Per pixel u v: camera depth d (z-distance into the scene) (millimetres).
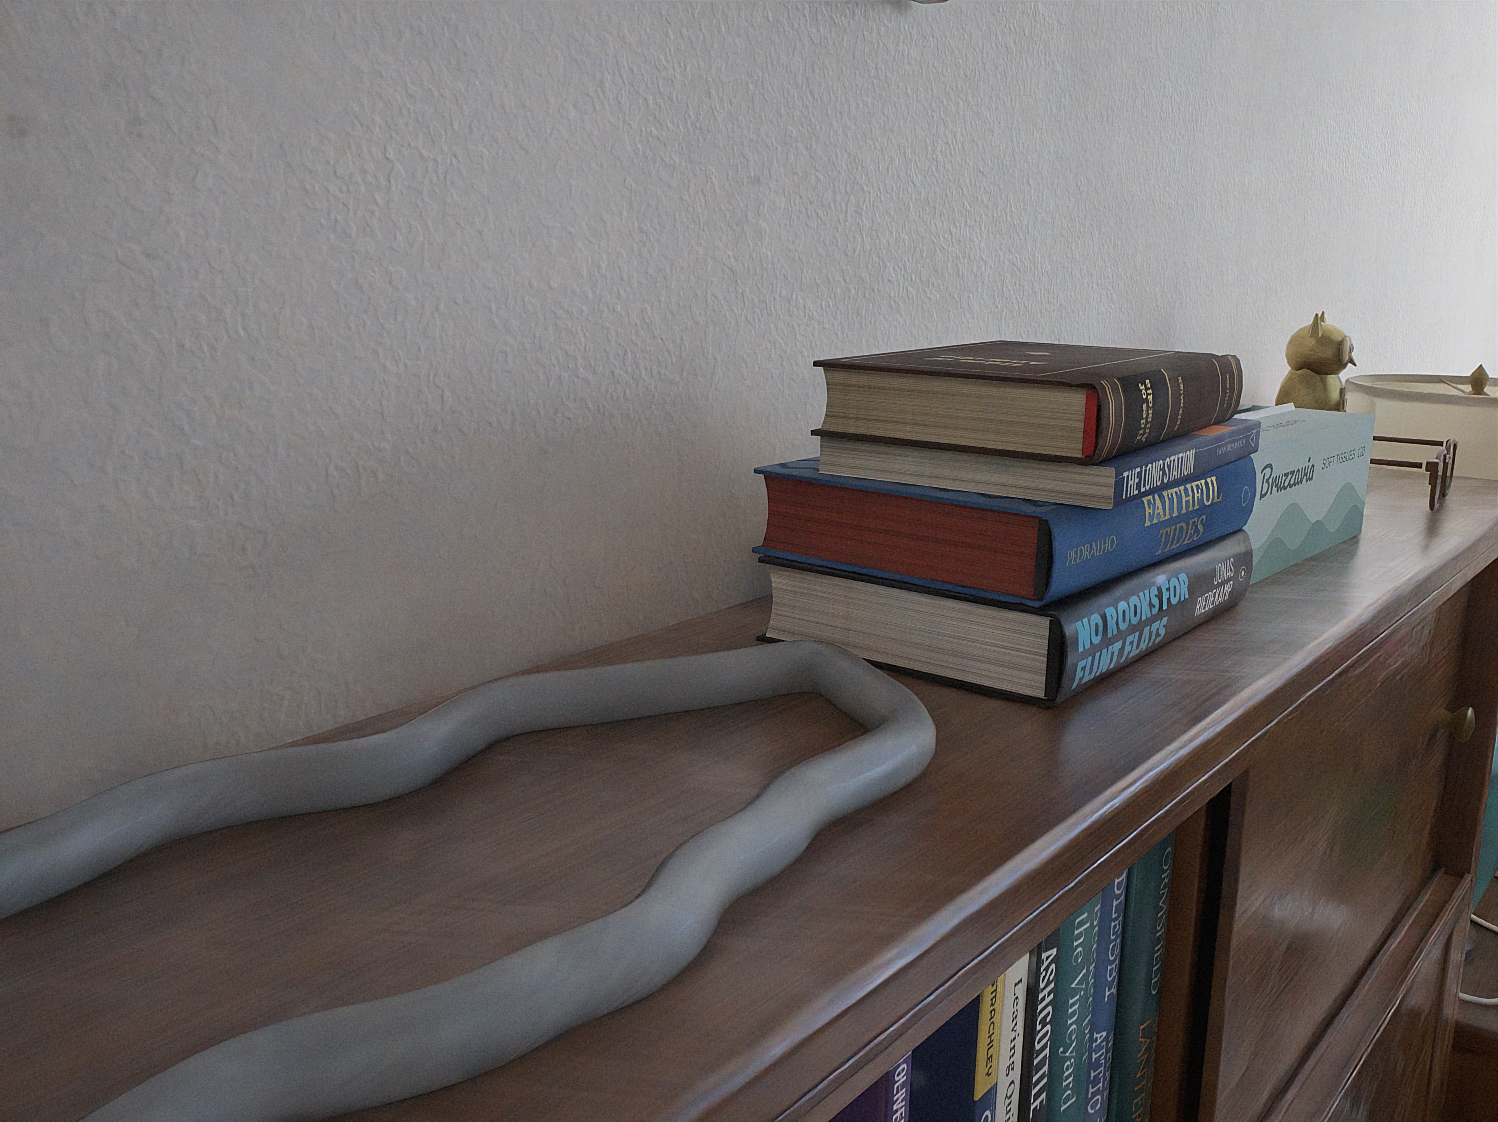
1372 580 777
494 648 596
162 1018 320
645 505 660
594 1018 324
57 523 438
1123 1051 722
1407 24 1580
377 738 499
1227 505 674
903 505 580
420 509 552
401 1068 303
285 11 474
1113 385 541
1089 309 1021
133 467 455
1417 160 1706
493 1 544
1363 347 1637
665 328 652
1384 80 1540
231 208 469
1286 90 1290
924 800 455
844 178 750
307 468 508
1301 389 1151
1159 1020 761
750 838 423
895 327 813
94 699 456
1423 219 1774
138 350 451
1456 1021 1251
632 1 604
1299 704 638
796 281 729
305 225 492
